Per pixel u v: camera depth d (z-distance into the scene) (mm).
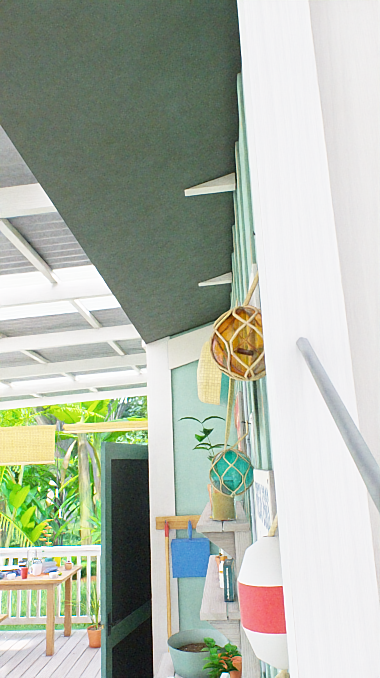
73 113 1332
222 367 704
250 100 382
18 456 6583
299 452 316
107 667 2906
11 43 1086
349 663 287
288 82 378
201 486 3397
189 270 2611
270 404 360
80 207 1749
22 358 4762
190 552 3212
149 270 2443
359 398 383
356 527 303
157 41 1207
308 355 300
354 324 397
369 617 291
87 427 6605
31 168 1479
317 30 462
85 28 1111
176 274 2603
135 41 1186
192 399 3537
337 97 445
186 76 1343
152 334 3464
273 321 336
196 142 1624
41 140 1386
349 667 286
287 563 309
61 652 5448
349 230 415
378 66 449
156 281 2602
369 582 296
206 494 3383
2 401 7108
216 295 3136
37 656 5358
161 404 3529
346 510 306
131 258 2255
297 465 314
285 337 333
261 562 580
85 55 1176
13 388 5867
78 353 4801
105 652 2904
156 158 1633
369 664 286
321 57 455
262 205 356
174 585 3252
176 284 2735
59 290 2885
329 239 347
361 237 413
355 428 218
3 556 6402
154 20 1150
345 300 402
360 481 309
